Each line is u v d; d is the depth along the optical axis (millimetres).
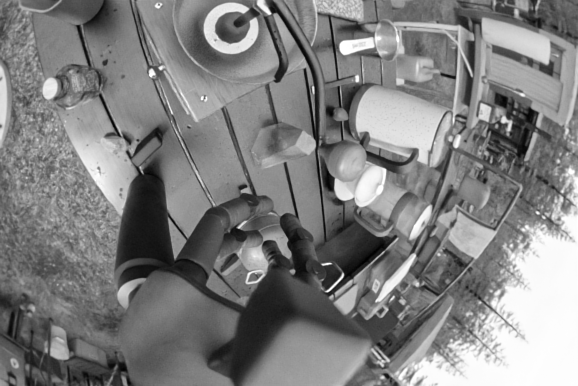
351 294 612
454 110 640
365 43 237
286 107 286
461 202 1068
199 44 109
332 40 266
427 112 249
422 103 261
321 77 105
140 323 55
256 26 131
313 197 421
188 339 54
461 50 451
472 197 743
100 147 167
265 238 311
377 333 851
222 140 260
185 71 126
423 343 4267
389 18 284
